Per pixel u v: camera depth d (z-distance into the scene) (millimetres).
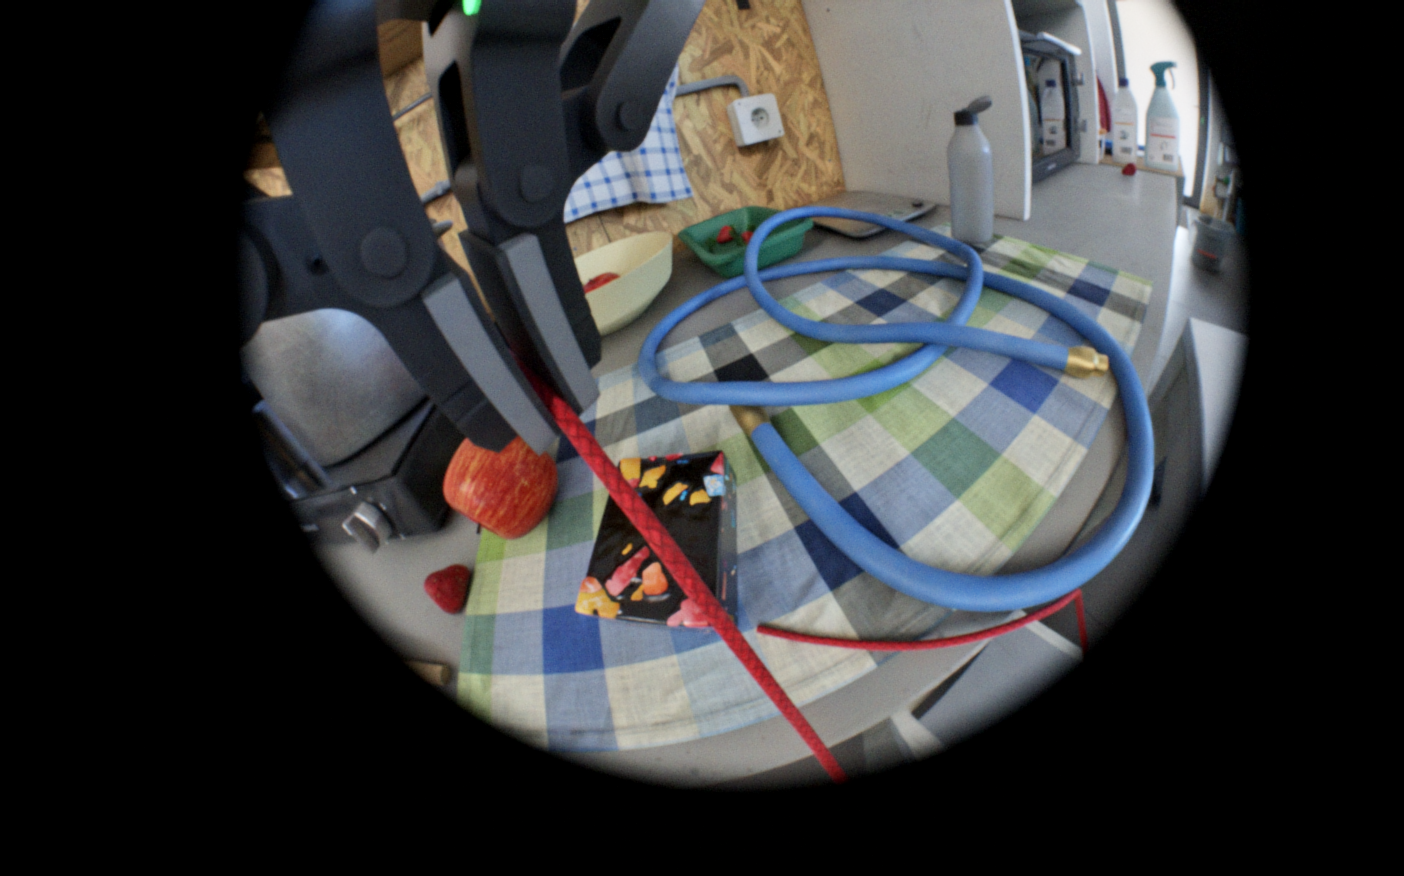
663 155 458
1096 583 256
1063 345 145
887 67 422
